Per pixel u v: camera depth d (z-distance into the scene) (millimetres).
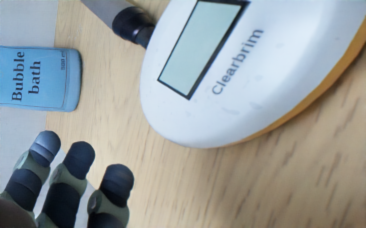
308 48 62
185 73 96
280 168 81
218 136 85
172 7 107
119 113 179
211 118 86
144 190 147
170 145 129
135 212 155
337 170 68
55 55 251
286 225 78
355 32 58
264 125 75
